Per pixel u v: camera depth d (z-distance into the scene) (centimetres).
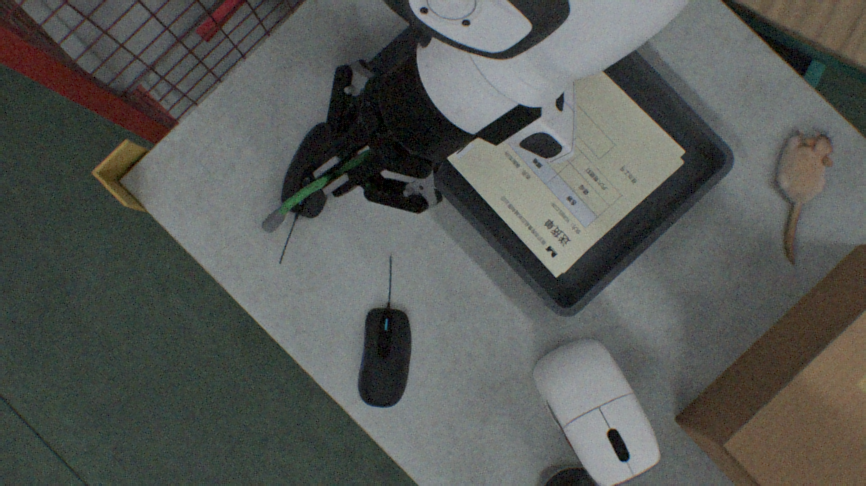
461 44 50.1
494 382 77.0
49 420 168.0
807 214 77.8
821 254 77.6
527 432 76.7
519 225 77.2
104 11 109.7
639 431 68.1
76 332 169.0
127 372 168.6
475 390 77.0
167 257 169.9
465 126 58.9
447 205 78.0
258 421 167.9
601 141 77.7
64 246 170.1
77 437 167.8
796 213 77.1
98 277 169.7
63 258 169.9
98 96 100.6
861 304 65.7
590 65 52.9
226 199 78.1
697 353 77.1
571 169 77.5
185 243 77.8
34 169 171.0
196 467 167.4
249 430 167.8
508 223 77.3
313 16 79.0
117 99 104.9
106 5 109.7
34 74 86.7
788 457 63.6
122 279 169.6
